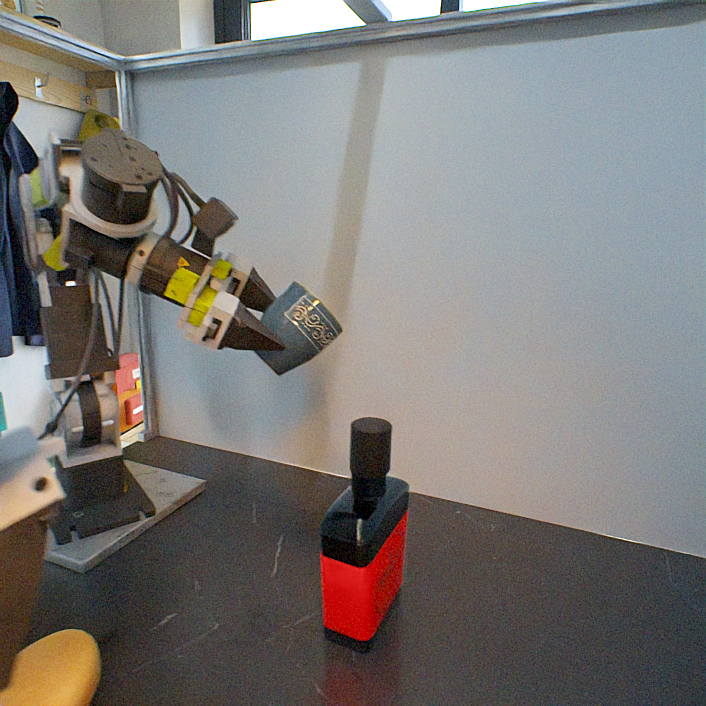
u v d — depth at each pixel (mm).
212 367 952
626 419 690
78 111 1849
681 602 604
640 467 696
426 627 556
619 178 634
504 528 746
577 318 687
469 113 685
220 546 688
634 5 576
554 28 627
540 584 629
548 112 649
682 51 583
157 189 914
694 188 606
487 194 698
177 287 449
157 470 861
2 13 677
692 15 573
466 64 674
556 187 663
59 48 762
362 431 499
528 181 675
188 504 789
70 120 1832
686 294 632
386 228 764
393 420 828
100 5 1901
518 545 706
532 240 688
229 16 1972
